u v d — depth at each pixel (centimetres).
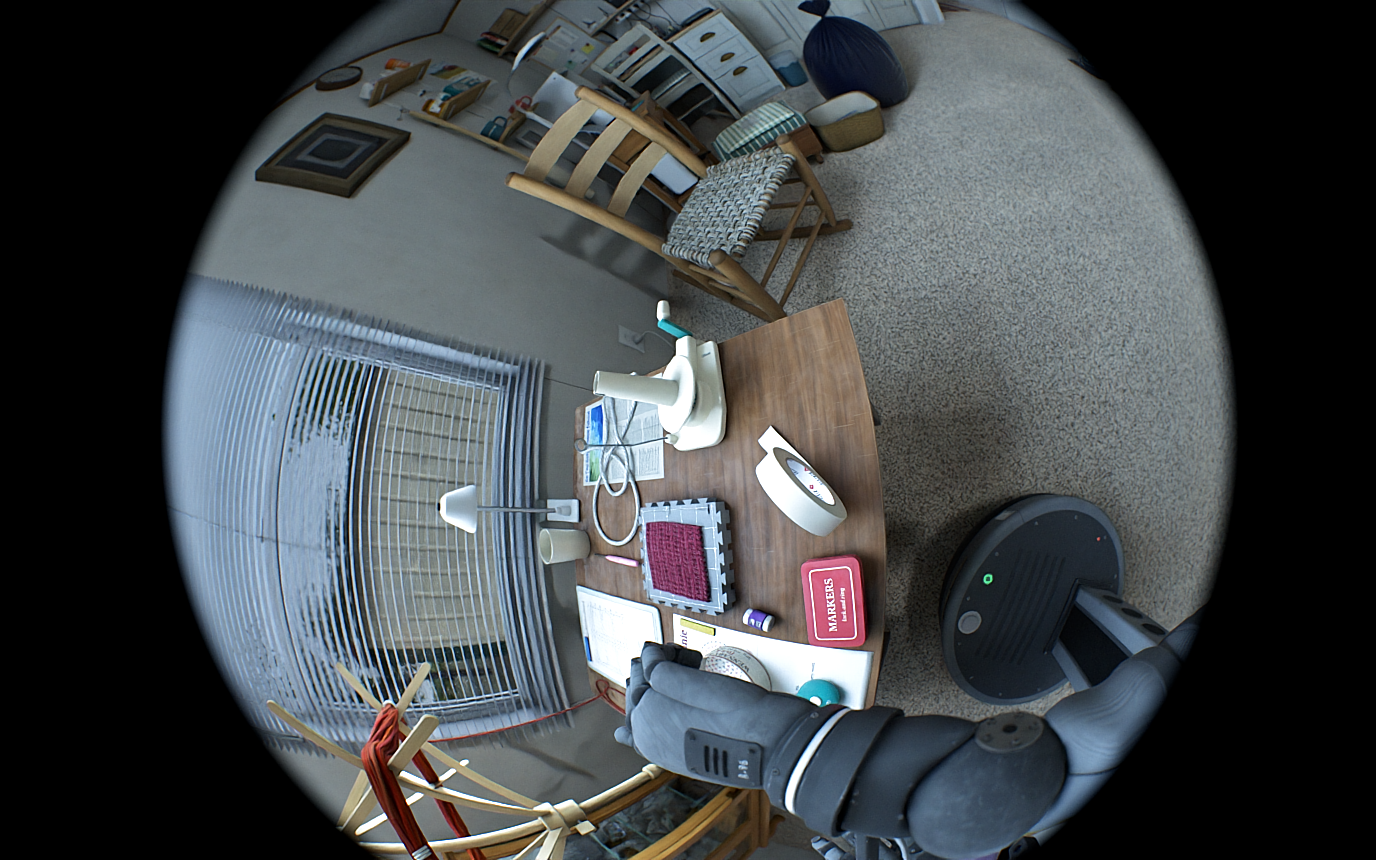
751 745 8.4
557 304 85.4
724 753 8.6
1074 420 35.3
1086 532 21.3
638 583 45.0
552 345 81.3
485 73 56.6
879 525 25.5
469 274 62.0
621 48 70.0
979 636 31.6
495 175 69.4
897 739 5.3
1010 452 47.8
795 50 93.6
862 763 5.1
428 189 48.8
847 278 81.5
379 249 39.1
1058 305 37.3
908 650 54.1
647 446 48.0
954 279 59.4
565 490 74.2
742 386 38.3
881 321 74.1
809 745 7.0
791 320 35.0
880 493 26.0
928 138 58.4
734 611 33.7
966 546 46.0
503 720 40.1
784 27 73.9
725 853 27.8
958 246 57.7
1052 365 40.4
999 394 51.1
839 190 84.1
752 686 11.3
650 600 40.1
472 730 32.2
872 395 73.8
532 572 57.7
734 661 29.0
